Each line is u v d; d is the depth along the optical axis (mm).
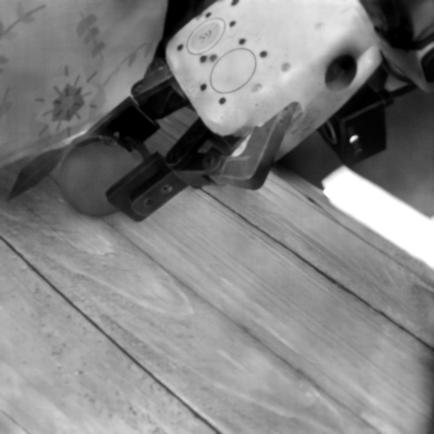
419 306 342
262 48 295
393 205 1695
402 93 373
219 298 319
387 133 1621
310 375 290
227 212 376
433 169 1573
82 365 270
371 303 337
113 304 302
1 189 352
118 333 288
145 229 350
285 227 376
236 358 290
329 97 298
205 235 356
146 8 393
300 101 292
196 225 361
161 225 355
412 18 287
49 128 385
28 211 342
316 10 288
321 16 285
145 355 281
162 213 364
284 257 354
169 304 309
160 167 315
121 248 334
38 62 344
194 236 353
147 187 315
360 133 354
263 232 368
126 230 346
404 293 349
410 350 314
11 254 314
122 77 416
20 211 341
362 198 1691
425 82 345
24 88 347
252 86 289
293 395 279
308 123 305
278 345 301
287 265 349
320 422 270
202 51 321
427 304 345
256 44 298
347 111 343
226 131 292
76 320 289
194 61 322
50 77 359
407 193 1662
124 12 378
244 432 259
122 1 370
